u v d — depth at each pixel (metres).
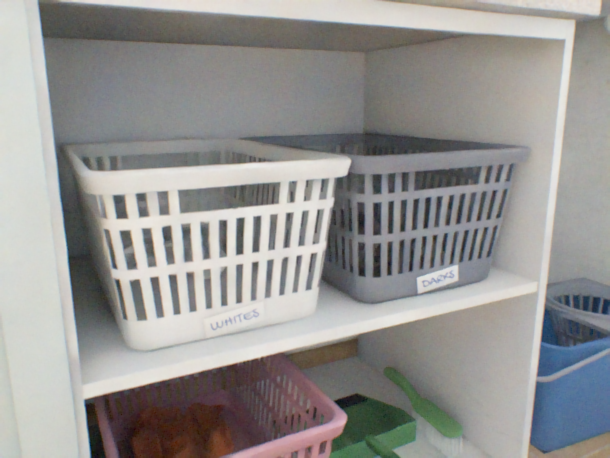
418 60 1.121
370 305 0.807
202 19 0.792
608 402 1.148
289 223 0.854
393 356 1.329
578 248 1.477
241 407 1.170
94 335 0.708
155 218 0.604
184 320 0.663
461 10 0.710
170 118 1.111
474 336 1.063
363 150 1.347
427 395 1.222
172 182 0.589
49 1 0.495
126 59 1.048
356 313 0.777
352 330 0.743
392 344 1.327
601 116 1.375
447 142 1.017
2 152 0.480
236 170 0.619
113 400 1.107
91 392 0.589
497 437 1.037
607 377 1.117
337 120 1.297
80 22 0.813
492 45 0.941
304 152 0.808
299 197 0.683
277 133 1.231
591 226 1.434
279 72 1.202
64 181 1.042
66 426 0.559
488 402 1.048
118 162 1.025
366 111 1.315
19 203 0.495
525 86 0.888
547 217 0.880
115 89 1.050
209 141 1.103
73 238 1.071
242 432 1.132
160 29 0.894
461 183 1.048
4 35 0.462
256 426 1.093
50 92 0.998
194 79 1.117
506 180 0.890
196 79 1.119
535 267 0.911
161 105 1.097
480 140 0.991
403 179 1.137
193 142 1.088
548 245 0.896
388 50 1.209
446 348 1.144
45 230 0.510
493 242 0.890
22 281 0.510
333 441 1.101
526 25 0.769
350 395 1.280
